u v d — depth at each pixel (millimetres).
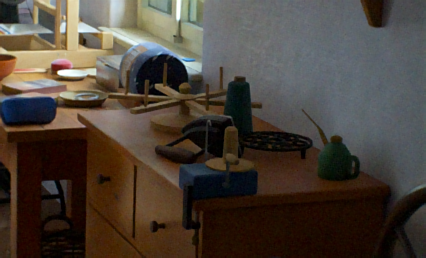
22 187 3242
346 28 2695
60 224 4826
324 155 2562
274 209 2461
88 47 4547
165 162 2657
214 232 2421
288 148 2702
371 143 2613
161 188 2615
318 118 2842
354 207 2532
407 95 2466
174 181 2505
